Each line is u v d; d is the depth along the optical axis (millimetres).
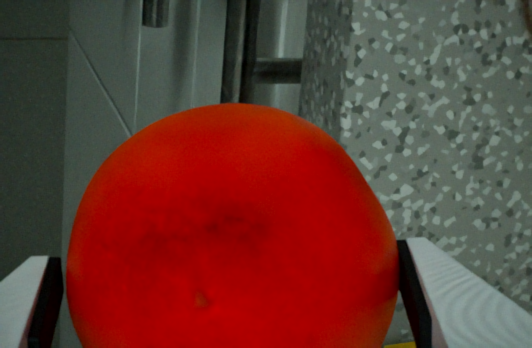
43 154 1318
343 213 221
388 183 398
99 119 993
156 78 806
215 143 223
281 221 214
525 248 419
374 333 228
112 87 942
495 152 404
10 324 212
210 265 211
